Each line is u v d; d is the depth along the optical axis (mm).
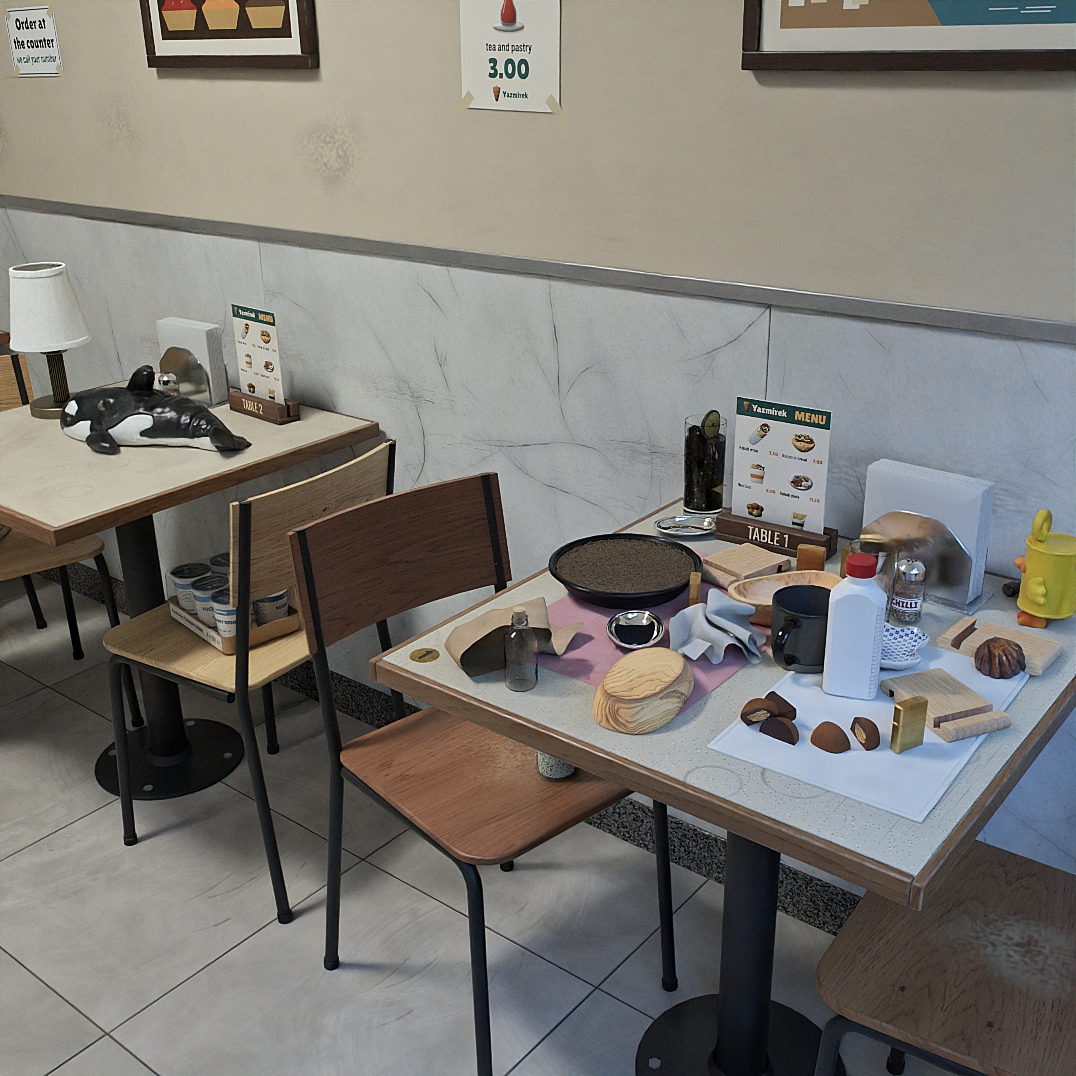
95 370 3087
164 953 2114
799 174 1738
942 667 1466
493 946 2116
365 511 1875
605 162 1937
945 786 1236
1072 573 1520
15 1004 2007
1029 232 1566
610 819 2392
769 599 1625
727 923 1722
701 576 1709
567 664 1492
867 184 1680
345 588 1861
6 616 3369
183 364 2578
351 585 1869
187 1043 1923
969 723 1316
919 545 1630
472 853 1632
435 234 2213
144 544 2460
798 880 2137
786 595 1499
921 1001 1371
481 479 1991
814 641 1434
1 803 2539
